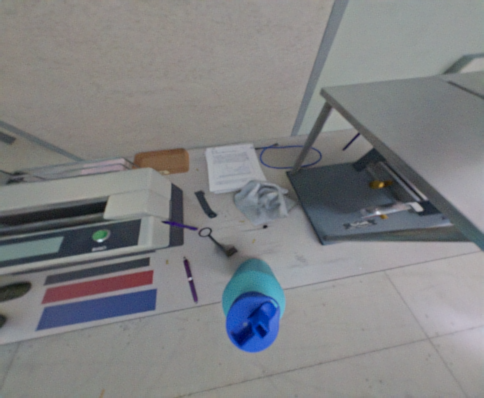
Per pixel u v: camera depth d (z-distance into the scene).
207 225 0.408
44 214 0.289
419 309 0.928
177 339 0.879
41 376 0.812
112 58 0.290
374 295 0.971
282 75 0.373
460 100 0.195
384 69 0.401
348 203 0.418
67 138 0.445
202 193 0.420
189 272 0.338
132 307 0.315
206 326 0.907
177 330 0.901
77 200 0.276
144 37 0.270
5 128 0.384
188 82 0.353
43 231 0.294
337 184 0.452
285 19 0.278
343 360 0.819
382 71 0.406
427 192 0.130
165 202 0.336
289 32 0.296
